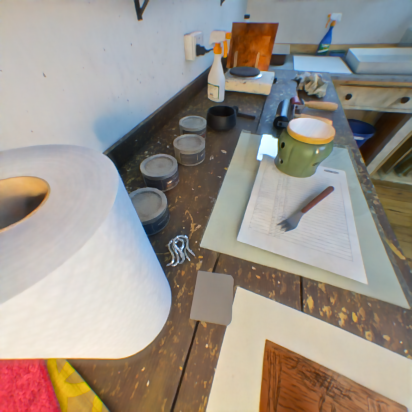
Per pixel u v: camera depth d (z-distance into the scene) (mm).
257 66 1033
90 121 410
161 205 339
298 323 257
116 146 454
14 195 122
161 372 225
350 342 245
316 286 291
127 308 145
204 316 259
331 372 225
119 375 224
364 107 1246
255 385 217
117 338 161
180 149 462
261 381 220
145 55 528
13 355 102
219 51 683
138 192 362
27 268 78
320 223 358
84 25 358
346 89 1209
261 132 621
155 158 443
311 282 295
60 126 354
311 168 429
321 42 1444
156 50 568
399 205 1562
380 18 1379
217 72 724
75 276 88
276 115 616
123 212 115
